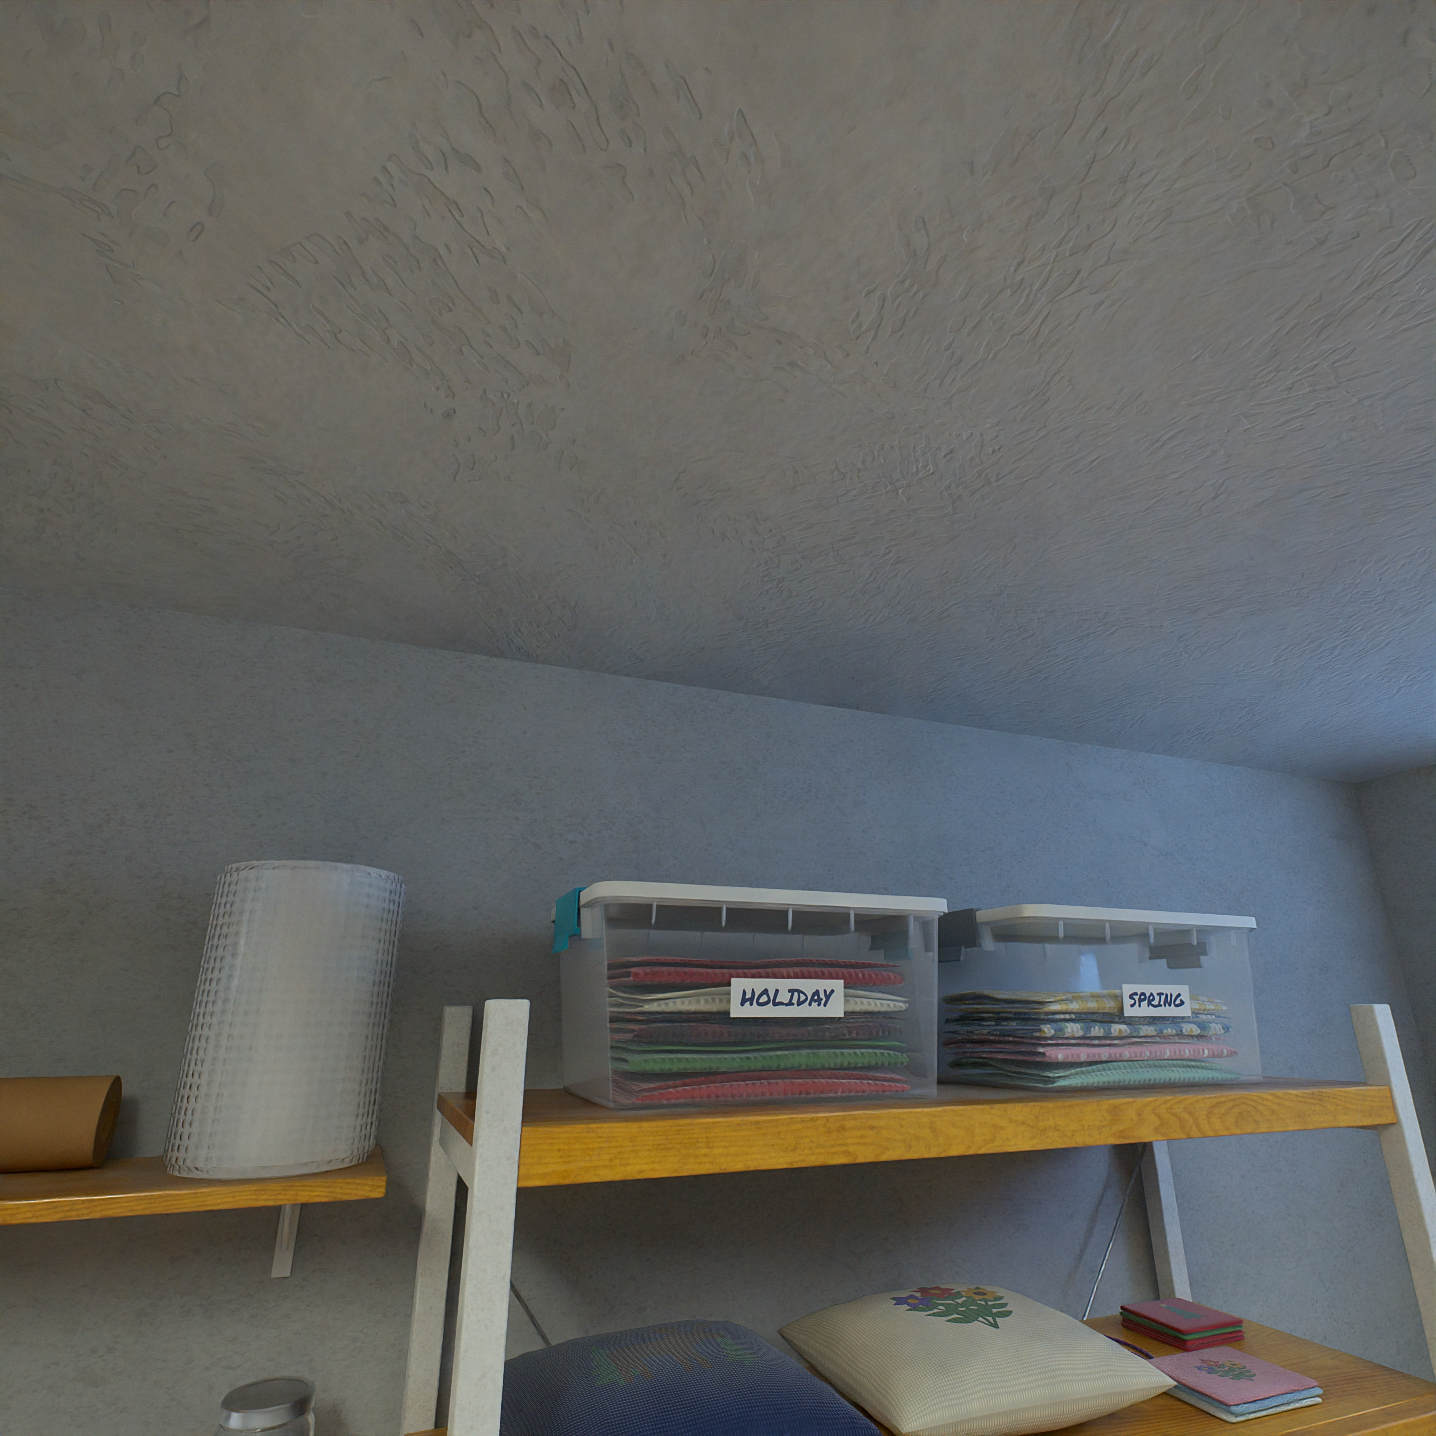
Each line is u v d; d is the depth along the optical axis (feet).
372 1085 3.002
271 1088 2.728
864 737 4.935
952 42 1.567
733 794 4.499
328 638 3.951
